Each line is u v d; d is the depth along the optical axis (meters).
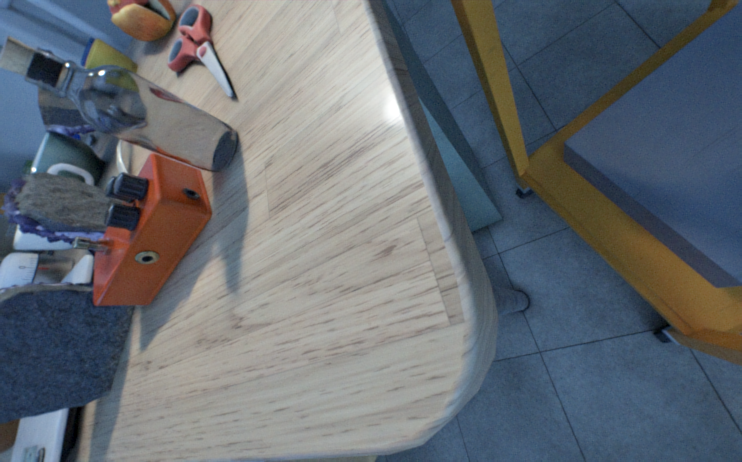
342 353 0.113
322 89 0.157
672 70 0.539
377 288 0.110
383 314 0.106
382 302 0.107
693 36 0.610
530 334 0.853
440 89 1.221
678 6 0.815
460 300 0.091
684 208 0.491
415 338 0.097
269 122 0.182
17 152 0.687
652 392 0.687
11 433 0.342
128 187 0.178
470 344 0.087
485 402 0.882
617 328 0.746
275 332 0.137
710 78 0.506
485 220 0.934
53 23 0.537
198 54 0.265
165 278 0.217
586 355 0.770
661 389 0.680
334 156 0.140
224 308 0.167
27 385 0.197
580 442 0.741
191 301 0.191
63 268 0.394
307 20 0.181
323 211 0.136
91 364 0.225
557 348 0.809
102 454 0.220
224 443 0.141
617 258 0.608
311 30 0.176
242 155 0.193
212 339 0.167
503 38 1.104
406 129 0.118
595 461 0.718
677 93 0.528
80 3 0.595
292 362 0.127
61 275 0.390
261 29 0.217
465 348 0.088
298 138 0.160
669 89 0.535
